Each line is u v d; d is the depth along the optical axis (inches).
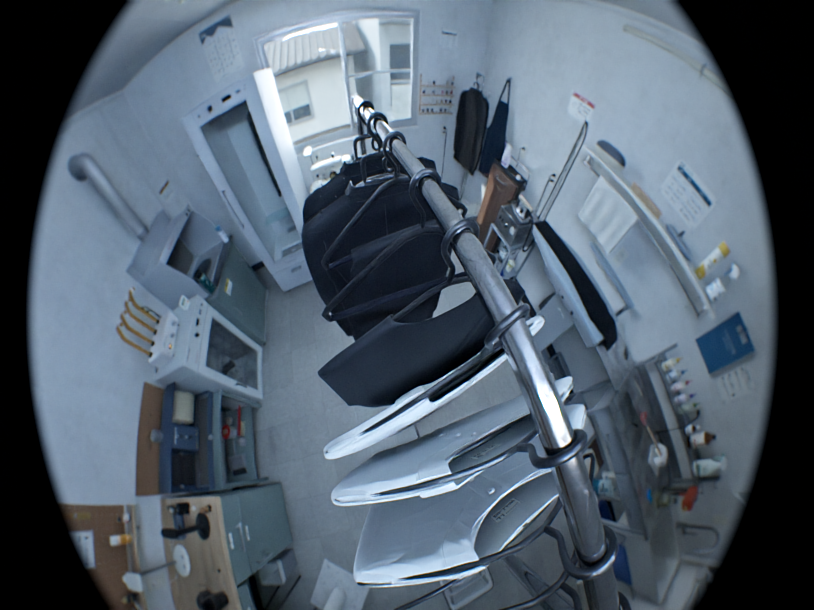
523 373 4.78
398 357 13.36
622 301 36.54
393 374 15.90
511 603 33.70
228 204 44.63
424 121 71.00
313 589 37.48
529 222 57.15
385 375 15.26
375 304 15.00
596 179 35.16
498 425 9.60
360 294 21.61
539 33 28.54
